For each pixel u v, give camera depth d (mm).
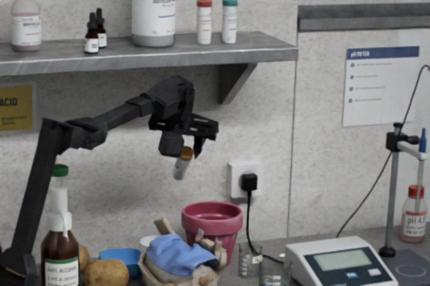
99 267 2298
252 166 2590
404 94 2681
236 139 2591
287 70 2575
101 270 2294
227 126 2574
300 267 2339
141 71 2474
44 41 2374
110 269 2295
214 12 2481
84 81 2443
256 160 2615
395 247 2583
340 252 2367
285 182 2663
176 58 2253
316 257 2344
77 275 2304
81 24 2402
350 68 2616
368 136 2691
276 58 2316
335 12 2576
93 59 2203
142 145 2528
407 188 2770
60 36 2397
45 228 2522
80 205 2529
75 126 2009
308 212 2706
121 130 2503
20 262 2019
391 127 2704
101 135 2055
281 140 2625
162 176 2565
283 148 2633
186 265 2195
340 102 2640
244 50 2290
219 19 2489
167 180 2572
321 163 2676
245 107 2573
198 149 2342
